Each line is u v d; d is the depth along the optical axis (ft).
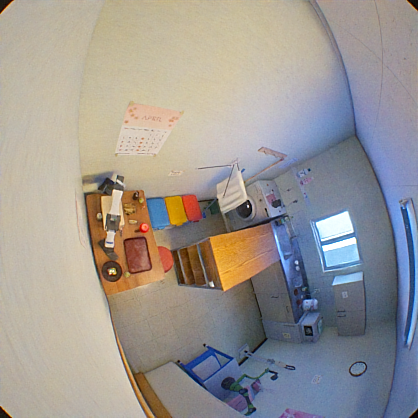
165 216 6.085
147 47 1.225
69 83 0.671
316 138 5.025
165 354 5.212
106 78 1.399
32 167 0.339
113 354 1.043
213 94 2.345
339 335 5.427
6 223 0.173
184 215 6.606
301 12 0.859
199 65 1.717
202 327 6.673
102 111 1.873
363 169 5.314
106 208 3.737
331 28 0.956
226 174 6.296
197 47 1.421
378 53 0.558
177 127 2.928
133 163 3.571
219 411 2.222
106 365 0.599
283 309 7.501
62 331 0.308
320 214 7.311
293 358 5.696
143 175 4.302
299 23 1.051
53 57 0.252
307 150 6.034
